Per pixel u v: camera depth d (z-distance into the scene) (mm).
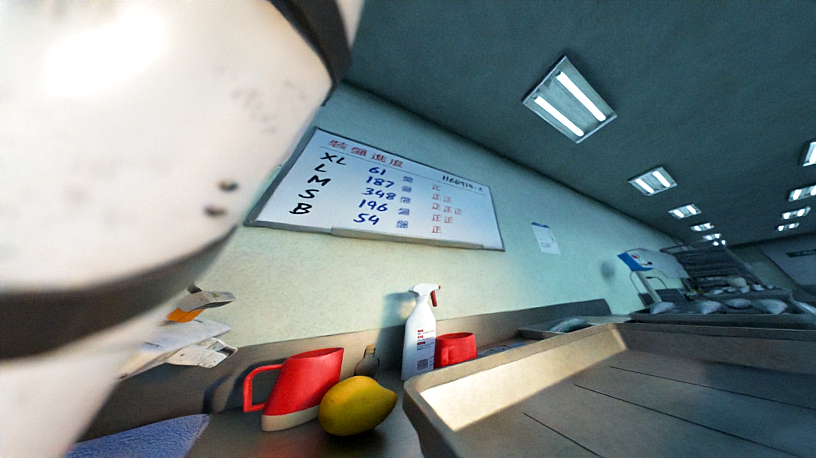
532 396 278
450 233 807
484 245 881
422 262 681
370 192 704
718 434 183
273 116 84
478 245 796
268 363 365
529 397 276
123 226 50
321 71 96
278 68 78
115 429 264
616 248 1946
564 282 1099
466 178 1103
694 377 296
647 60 1038
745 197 2899
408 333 420
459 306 665
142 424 275
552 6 815
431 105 1180
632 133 1521
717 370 313
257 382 346
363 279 550
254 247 461
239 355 352
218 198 73
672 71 1101
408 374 378
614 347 443
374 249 614
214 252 70
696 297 1892
